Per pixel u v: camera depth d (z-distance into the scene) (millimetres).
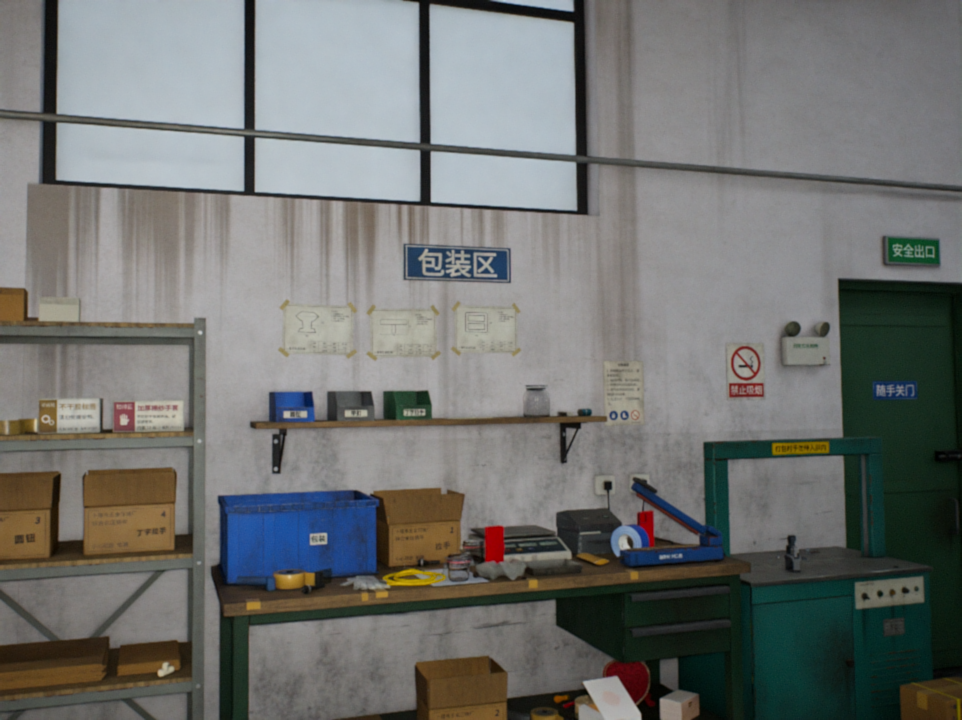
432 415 4078
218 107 4000
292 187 4084
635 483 3640
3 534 3155
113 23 3881
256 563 3369
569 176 4517
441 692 3454
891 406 5053
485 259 4192
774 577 3831
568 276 4324
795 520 4651
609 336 4375
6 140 3592
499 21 4443
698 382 4515
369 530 3504
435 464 4071
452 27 4365
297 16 4132
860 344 5009
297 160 4097
